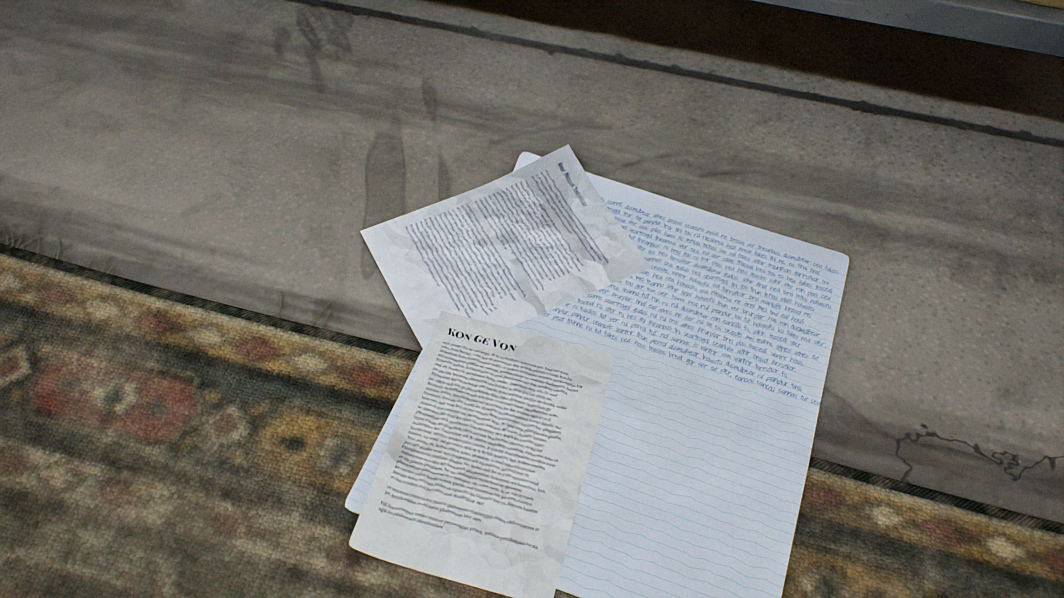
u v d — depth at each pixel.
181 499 0.657
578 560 0.644
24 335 0.728
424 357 0.728
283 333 0.739
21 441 0.677
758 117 0.909
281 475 0.671
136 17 0.954
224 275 0.774
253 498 0.660
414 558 0.639
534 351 0.740
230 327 0.740
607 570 0.641
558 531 0.654
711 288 0.785
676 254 0.804
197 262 0.780
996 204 0.857
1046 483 0.697
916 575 0.649
